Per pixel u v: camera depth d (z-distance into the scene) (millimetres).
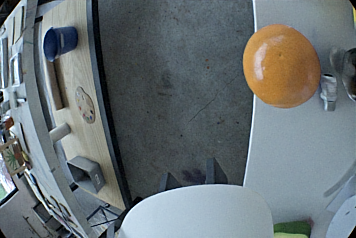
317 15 150
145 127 1594
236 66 1103
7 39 894
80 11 1185
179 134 1472
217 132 1326
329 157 208
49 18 1371
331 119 193
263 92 162
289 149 237
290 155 239
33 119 909
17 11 696
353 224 150
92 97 1443
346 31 135
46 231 3089
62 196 1130
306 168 233
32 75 856
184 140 1473
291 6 167
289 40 135
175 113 1416
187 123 1404
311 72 134
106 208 2556
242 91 1145
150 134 1600
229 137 1300
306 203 249
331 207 219
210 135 1359
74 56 1373
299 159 234
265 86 156
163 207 76
